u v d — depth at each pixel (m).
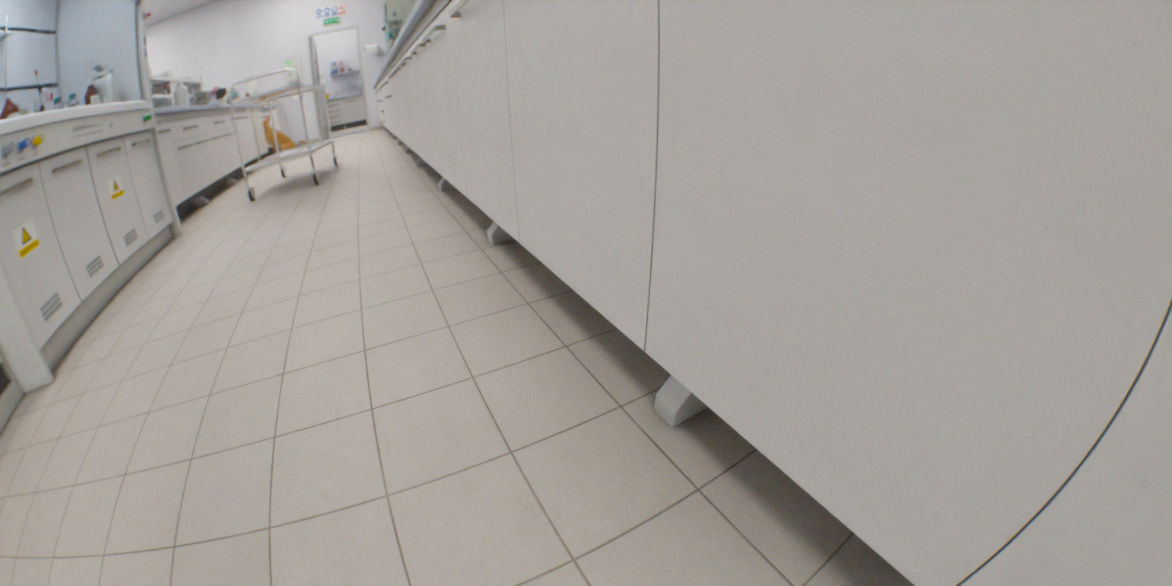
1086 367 0.097
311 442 0.572
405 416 0.641
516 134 0.739
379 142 4.636
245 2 4.527
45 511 0.231
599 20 0.417
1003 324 0.149
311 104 6.090
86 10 0.757
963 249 0.168
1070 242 0.102
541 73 0.583
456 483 0.525
